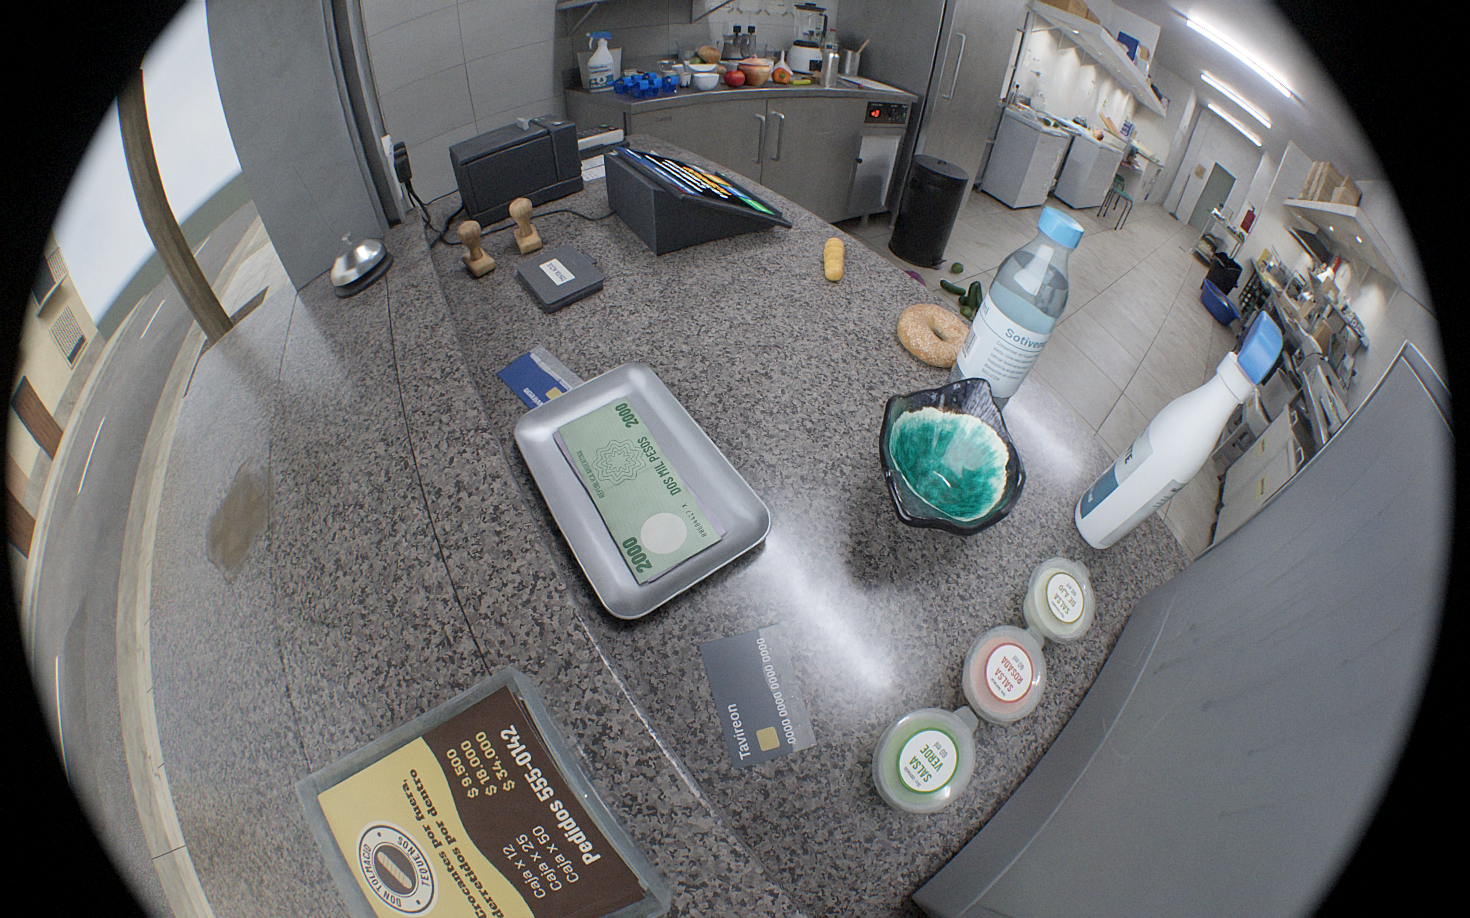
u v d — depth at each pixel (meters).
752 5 1.392
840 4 1.507
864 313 0.483
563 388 0.406
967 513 0.318
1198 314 2.697
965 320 0.495
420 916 0.112
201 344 1.970
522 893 0.132
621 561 0.322
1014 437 0.402
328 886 0.113
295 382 0.308
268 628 0.191
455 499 0.253
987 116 1.819
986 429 0.337
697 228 0.520
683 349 0.437
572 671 0.208
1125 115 3.755
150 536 1.064
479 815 0.149
